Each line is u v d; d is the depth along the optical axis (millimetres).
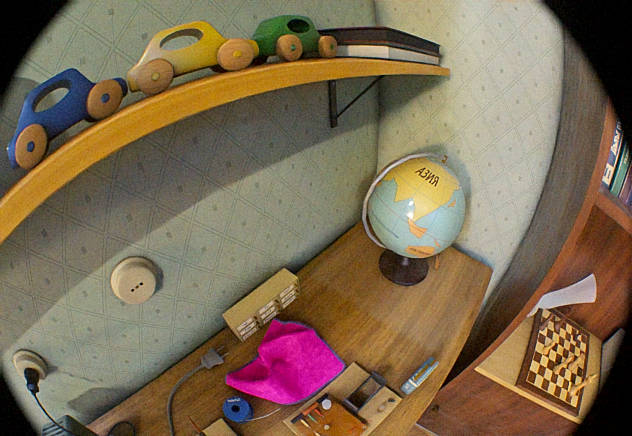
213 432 321
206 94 123
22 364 143
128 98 224
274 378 387
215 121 336
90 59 151
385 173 435
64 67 126
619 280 199
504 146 421
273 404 380
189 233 386
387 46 269
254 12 274
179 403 370
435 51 339
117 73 193
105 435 263
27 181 60
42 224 185
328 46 249
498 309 433
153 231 335
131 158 267
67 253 230
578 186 161
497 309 443
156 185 312
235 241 467
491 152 456
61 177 78
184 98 115
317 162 541
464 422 525
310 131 485
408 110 565
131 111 96
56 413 207
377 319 501
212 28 156
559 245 199
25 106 64
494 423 416
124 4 134
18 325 156
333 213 669
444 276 563
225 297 506
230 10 247
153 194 314
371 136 651
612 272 222
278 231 544
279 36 205
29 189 62
